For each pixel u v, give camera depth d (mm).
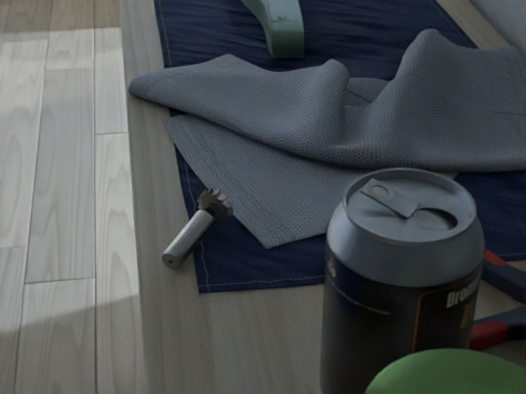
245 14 849
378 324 373
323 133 617
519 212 575
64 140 2275
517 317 474
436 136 635
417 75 659
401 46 788
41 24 2899
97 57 2687
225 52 778
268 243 544
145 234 557
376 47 786
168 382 452
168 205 584
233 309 498
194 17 843
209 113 661
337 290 381
